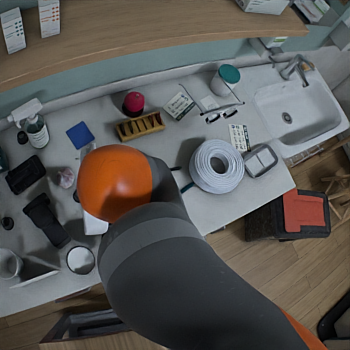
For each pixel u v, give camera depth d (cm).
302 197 144.2
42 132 72.7
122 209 40.8
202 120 99.2
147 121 90.9
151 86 98.3
